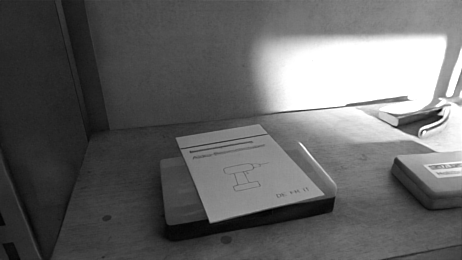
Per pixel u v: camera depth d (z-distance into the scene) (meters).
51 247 0.822
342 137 0.656
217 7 0.646
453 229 0.439
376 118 0.729
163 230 0.439
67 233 0.435
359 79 0.785
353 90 0.795
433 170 0.503
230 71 0.710
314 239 0.424
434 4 0.737
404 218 0.457
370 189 0.513
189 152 0.517
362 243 0.418
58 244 0.419
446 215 0.462
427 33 0.766
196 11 0.641
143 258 0.399
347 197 0.496
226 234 0.432
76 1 0.572
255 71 0.722
